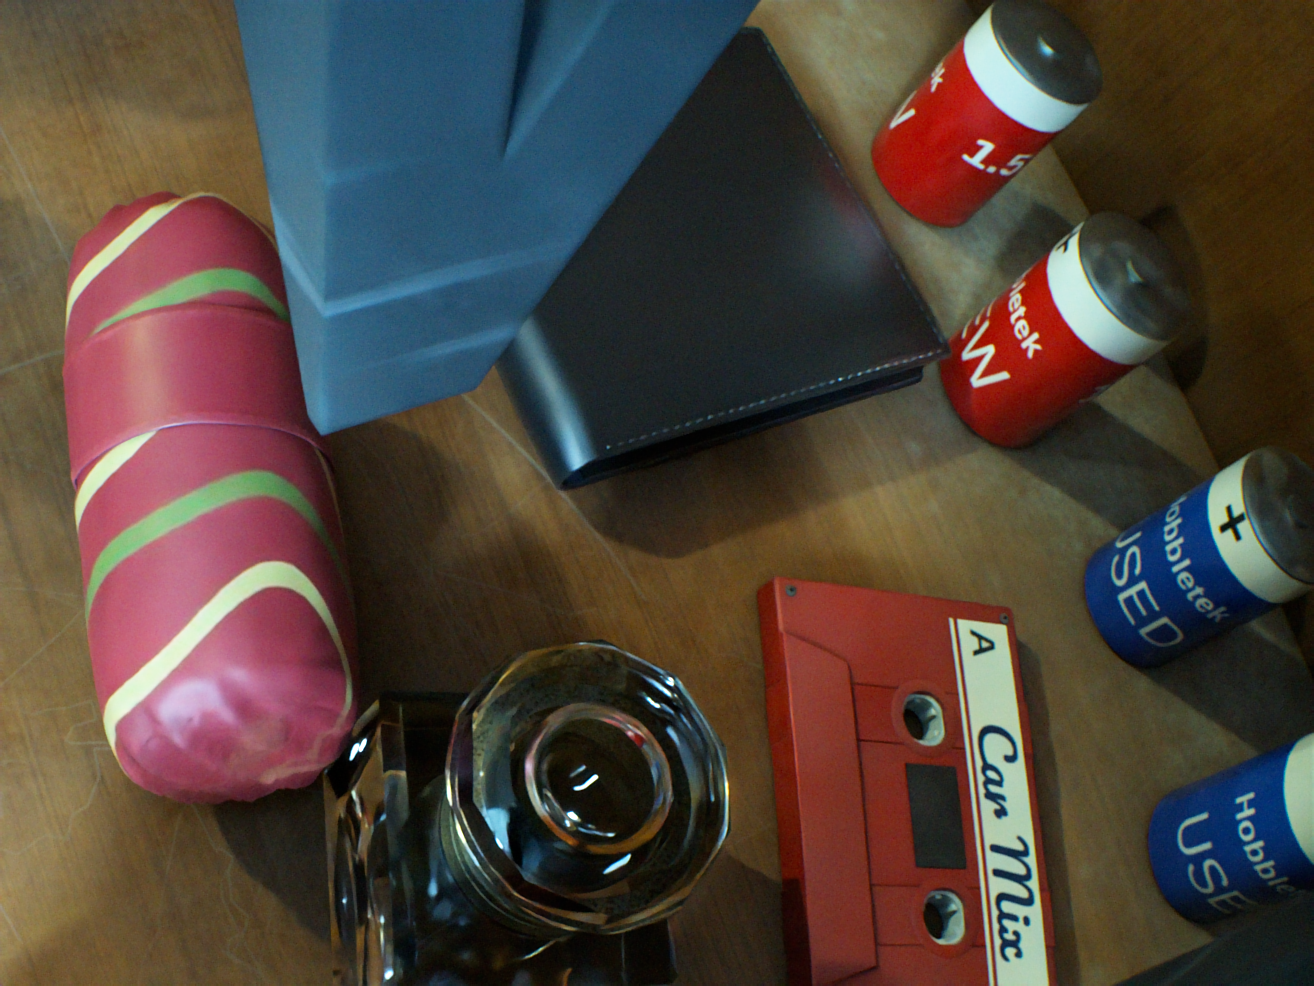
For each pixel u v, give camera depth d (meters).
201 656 0.244
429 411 0.332
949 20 0.423
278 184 0.075
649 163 0.346
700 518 0.342
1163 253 0.330
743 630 0.337
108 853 0.286
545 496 0.333
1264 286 0.366
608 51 0.071
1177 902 0.346
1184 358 0.398
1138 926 0.345
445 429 0.331
